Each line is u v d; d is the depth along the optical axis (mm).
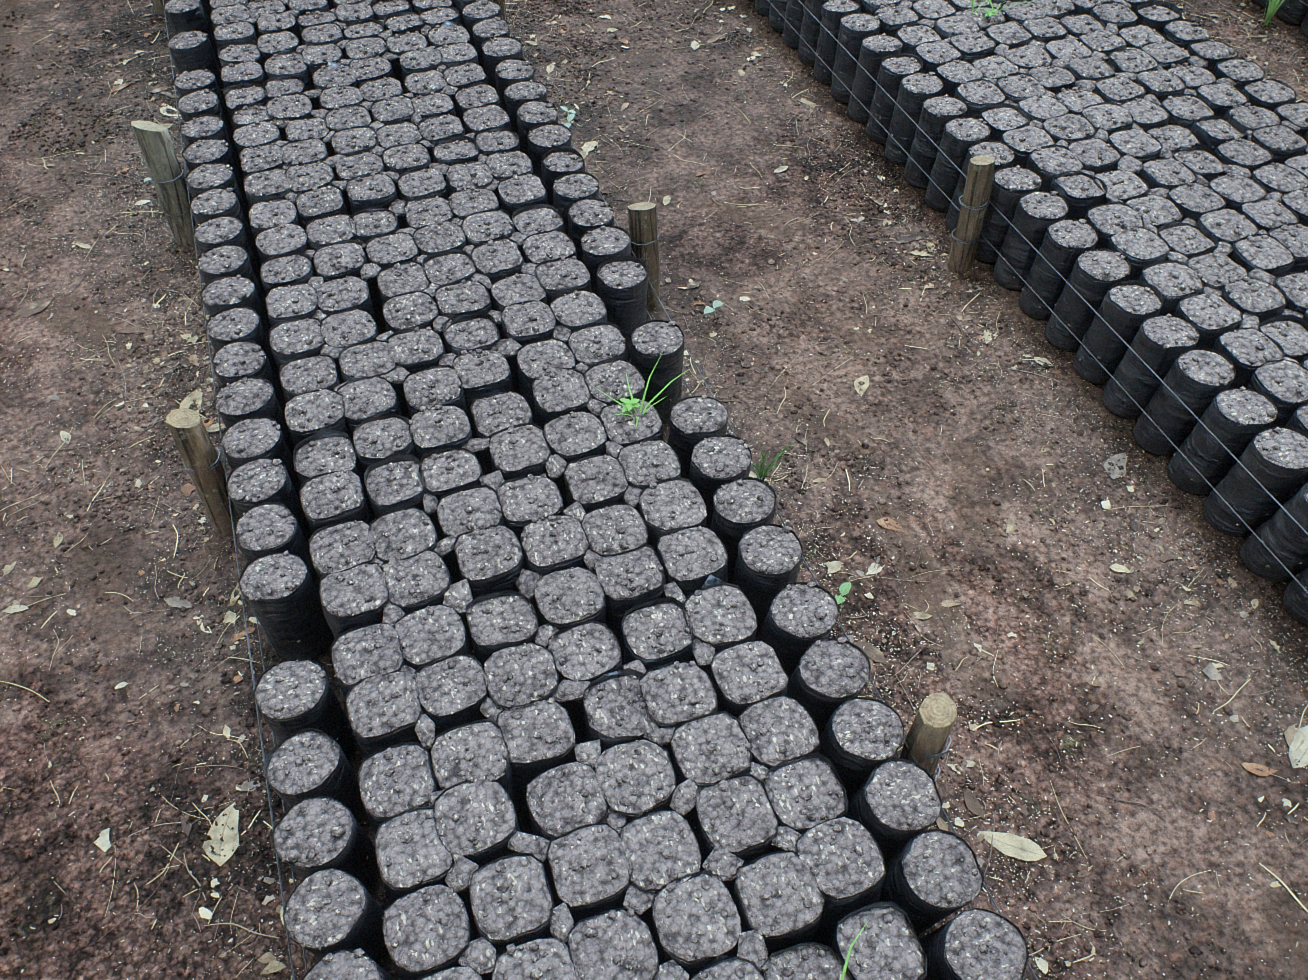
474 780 1288
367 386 1723
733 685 1367
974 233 2113
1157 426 1796
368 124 2234
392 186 2072
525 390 1769
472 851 1233
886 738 1306
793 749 1310
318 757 1318
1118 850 1412
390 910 1193
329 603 1452
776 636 1445
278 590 1467
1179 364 1731
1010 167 2094
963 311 2101
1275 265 1892
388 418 1691
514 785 1344
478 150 2160
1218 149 2126
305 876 1262
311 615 1534
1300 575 1616
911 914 1245
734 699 1361
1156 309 1826
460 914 1191
